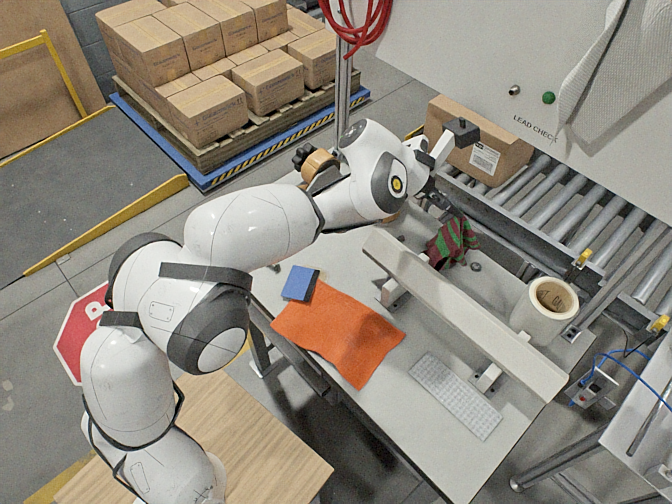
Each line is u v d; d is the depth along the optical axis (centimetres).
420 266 97.8
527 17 69.6
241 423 108.5
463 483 83.7
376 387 94.7
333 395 122.3
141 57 226.1
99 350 52.7
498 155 149.0
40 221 232.1
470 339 92.1
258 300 107.0
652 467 96.4
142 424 58.8
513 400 93.5
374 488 163.0
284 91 257.7
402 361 98.3
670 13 51.0
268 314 106.1
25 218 233.6
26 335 196.0
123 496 98.0
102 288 211.7
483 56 79.2
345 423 177.0
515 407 92.6
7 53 230.6
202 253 53.9
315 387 118.3
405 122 293.0
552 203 154.8
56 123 274.7
